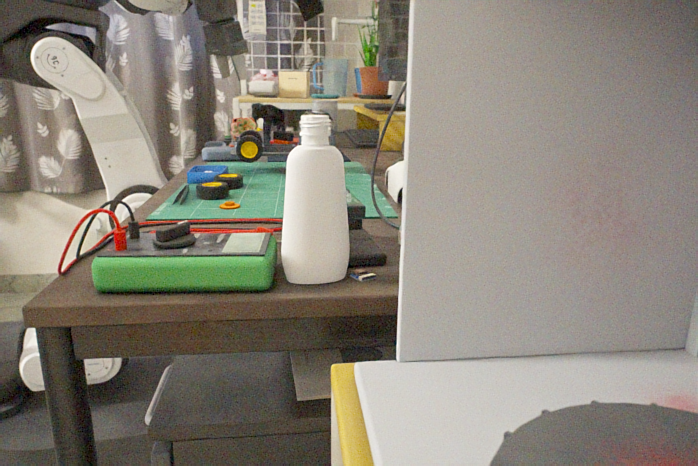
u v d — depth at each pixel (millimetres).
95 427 1167
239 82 2103
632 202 364
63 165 2131
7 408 1196
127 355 417
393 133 1274
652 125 350
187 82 2066
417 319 369
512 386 350
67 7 1040
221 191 732
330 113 1718
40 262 2302
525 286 372
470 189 348
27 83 1094
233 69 2082
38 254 2292
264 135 1562
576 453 265
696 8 332
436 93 328
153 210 682
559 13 323
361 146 1329
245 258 417
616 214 365
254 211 671
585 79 336
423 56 321
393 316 434
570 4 323
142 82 2079
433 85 327
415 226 350
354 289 433
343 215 437
